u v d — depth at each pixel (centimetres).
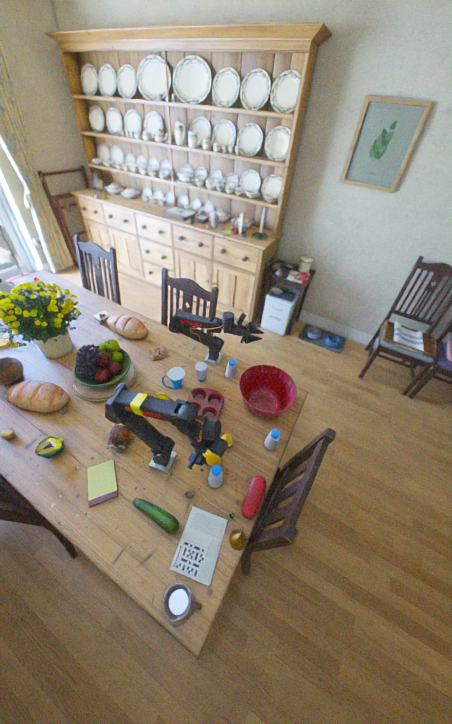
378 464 189.8
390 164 194.4
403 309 250.4
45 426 114.4
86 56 257.6
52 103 281.1
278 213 237.9
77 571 133.8
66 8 243.5
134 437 114.1
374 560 146.9
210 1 191.3
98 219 325.9
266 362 259.0
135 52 233.7
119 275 362.2
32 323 125.1
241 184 252.9
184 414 75.2
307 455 110.2
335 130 199.8
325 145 208.4
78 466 103.2
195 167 269.1
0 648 111.6
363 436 206.1
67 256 351.0
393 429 212.9
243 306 290.2
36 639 114.8
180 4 200.9
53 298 123.3
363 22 161.2
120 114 274.0
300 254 270.8
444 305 221.7
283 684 110.9
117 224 314.0
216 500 98.2
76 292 193.2
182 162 273.0
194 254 281.0
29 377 133.2
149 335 164.3
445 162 179.5
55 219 318.8
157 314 302.9
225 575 82.2
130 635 118.6
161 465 104.5
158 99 241.8
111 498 95.5
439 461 194.8
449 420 223.5
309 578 139.2
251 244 237.8
